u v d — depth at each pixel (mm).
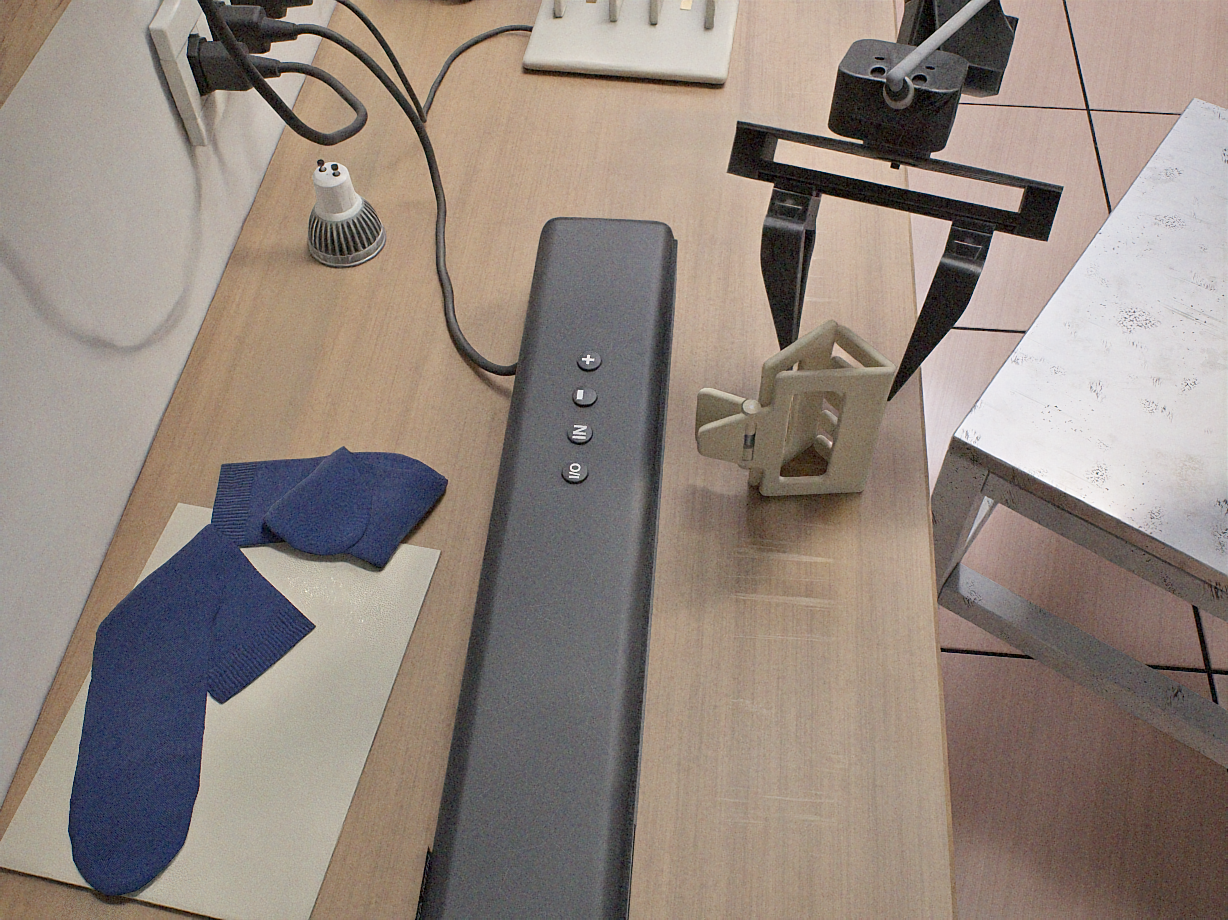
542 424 596
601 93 852
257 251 762
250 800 541
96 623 602
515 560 549
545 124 833
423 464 656
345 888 520
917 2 529
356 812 541
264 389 693
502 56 881
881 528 627
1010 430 835
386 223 775
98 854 525
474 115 840
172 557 609
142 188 646
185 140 693
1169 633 1164
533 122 834
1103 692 928
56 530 584
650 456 587
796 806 538
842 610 598
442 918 454
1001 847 1041
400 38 897
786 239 553
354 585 608
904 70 406
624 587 540
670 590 607
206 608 596
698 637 591
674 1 898
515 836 472
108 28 598
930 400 1344
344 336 716
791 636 590
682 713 567
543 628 528
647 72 851
